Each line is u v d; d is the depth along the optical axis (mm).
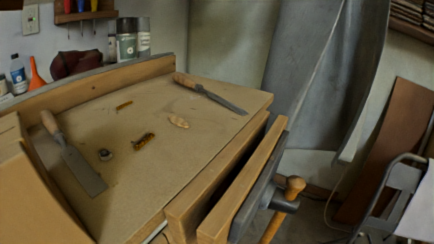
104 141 257
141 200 176
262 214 1058
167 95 438
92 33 627
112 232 133
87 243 104
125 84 469
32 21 365
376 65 376
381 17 360
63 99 315
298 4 472
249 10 941
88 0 529
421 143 648
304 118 662
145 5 813
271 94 498
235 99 446
